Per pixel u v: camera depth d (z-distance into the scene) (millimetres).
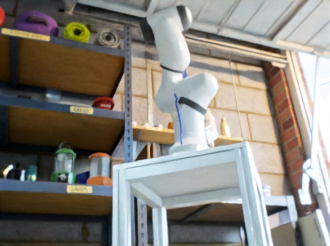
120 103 2236
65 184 1432
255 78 2768
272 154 2484
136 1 2224
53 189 1407
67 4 2093
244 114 2560
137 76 2377
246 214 957
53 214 1793
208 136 1778
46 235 1747
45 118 1680
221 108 2509
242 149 1044
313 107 2428
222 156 1049
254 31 2521
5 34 1643
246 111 2580
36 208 1694
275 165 2449
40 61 1877
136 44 2499
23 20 1745
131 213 1471
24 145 1897
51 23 1799
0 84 2003
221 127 2303
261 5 2305
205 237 2034
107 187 1488
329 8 2367
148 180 1244
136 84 2345
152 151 1671
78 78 2026
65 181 1497
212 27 2415
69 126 1761
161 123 2276
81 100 2149
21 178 1625
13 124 1713
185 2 2253
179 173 1091
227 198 1356
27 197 1543
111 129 1813
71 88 2108
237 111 2549
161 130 2059
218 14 2359
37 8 2339
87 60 1892
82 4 2231
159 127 2118
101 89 2134
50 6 2384
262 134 2535
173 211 1846
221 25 2437
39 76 1990
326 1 2312
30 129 1765
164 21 1391
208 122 2261
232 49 2484
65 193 1416
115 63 1927
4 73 1949
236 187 1355
